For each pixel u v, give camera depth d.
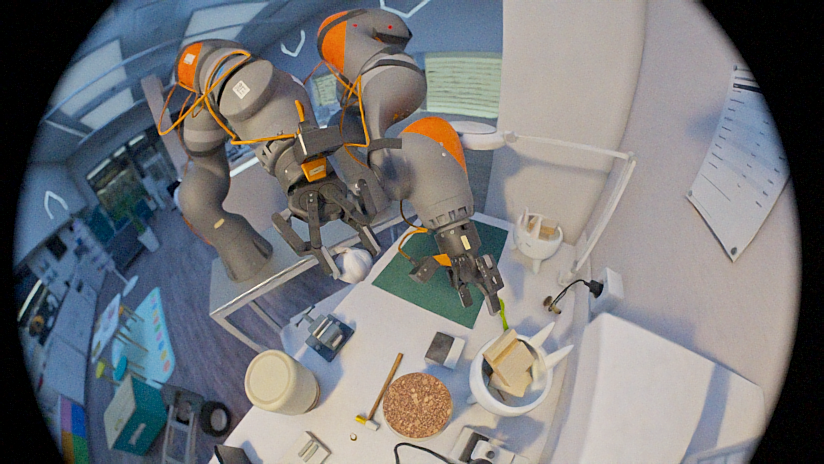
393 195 0.347
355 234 0.846
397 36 0.326
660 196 0.211
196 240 2.574
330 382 0.426
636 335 0.065
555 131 0.496
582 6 0.189
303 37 4.061
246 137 0.230
